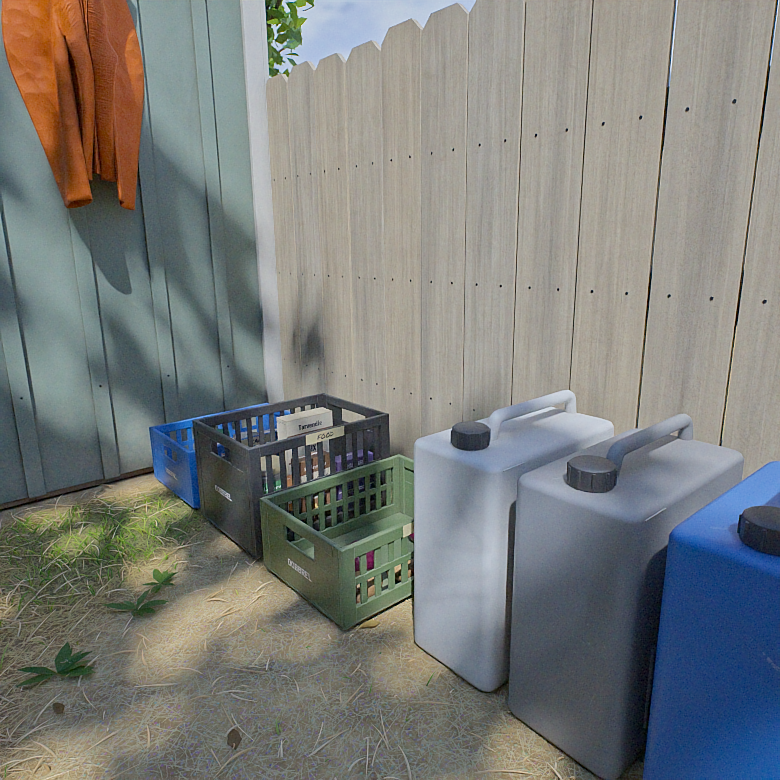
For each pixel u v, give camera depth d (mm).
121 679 983
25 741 865
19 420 1607
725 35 899
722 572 613
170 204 1780
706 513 690
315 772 804
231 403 2009
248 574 1293
